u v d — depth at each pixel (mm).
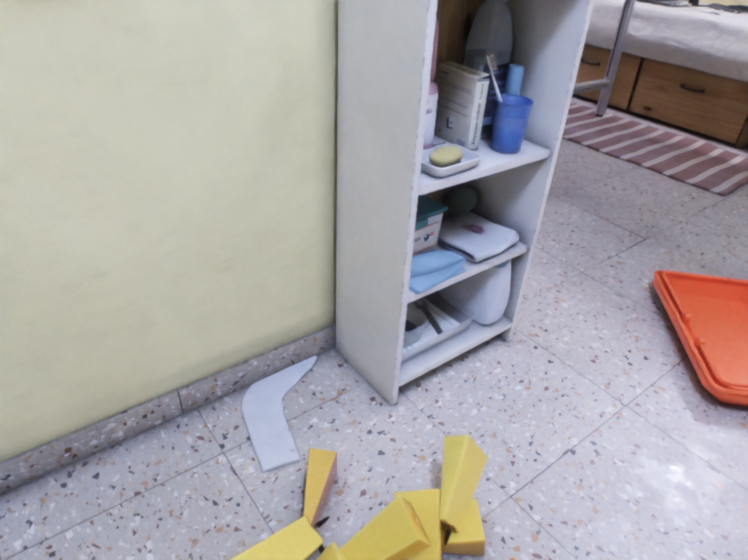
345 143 990
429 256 1089
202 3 765
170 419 1102
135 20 723
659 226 1952
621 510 974
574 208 2042
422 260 1078
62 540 876
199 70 809
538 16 1004
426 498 883
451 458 921
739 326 1456
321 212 1096
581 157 2515
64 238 807
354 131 954
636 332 1420
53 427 953
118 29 715
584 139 2712
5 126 689
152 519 919
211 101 845
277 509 948
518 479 1023
